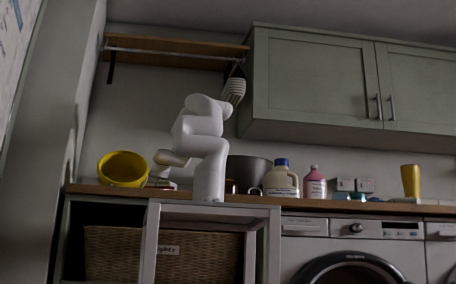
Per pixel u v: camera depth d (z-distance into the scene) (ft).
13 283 5.480
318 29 8.933
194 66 9.254
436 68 9.143
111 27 9.461
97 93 8.848
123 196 6.171
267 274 4.966
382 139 8.814
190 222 6.017
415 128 8.473
